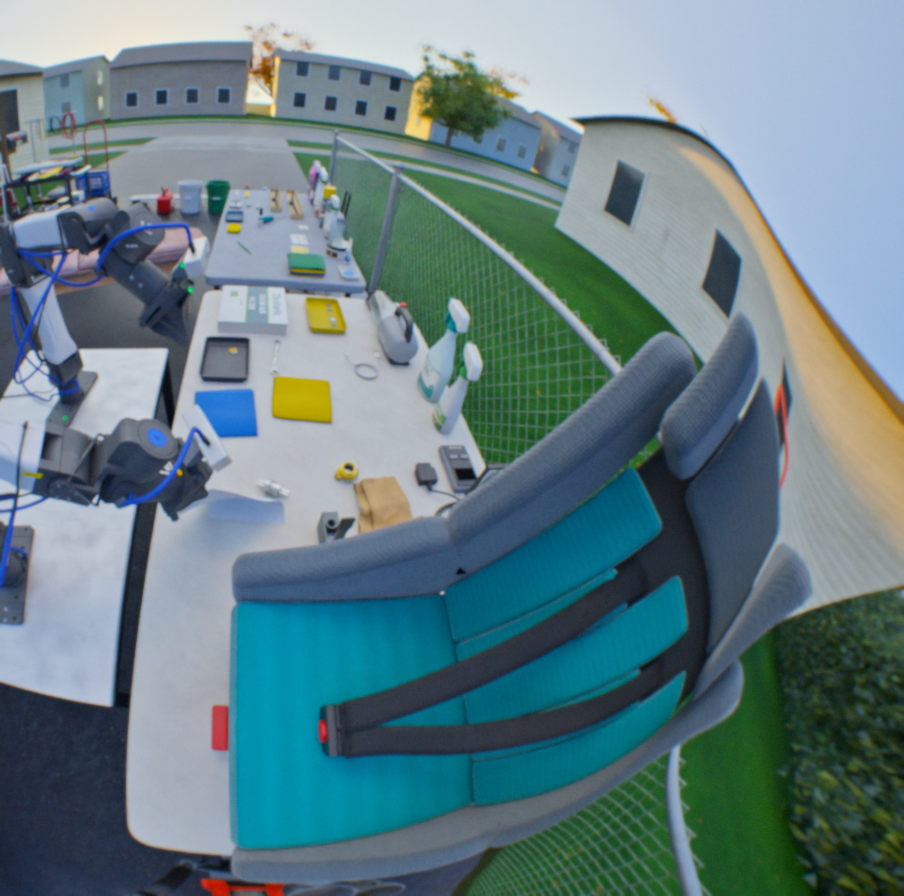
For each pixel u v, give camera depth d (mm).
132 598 1215
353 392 993
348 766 288
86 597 556
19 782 587
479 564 398
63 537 630
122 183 5604
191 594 591
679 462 167
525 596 332
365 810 243
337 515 660
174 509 501
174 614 562
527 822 88
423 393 992
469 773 268
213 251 1609
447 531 369
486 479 353
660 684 122
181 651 518
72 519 660
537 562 335
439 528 370
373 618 428
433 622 428
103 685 453
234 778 275
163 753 392
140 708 440
